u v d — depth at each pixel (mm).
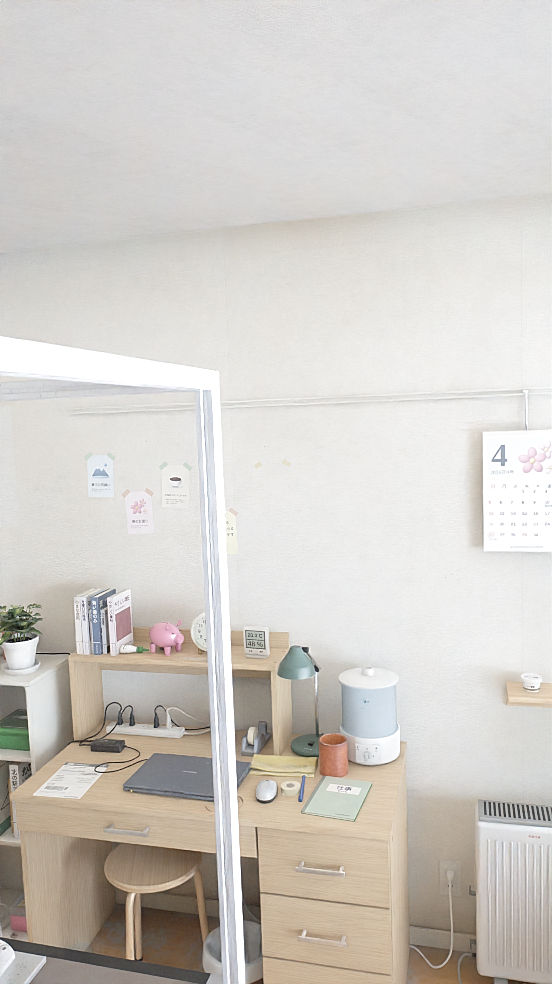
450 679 2381
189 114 1518
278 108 1505
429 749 2423
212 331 2455
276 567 2487
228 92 1423
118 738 2516
